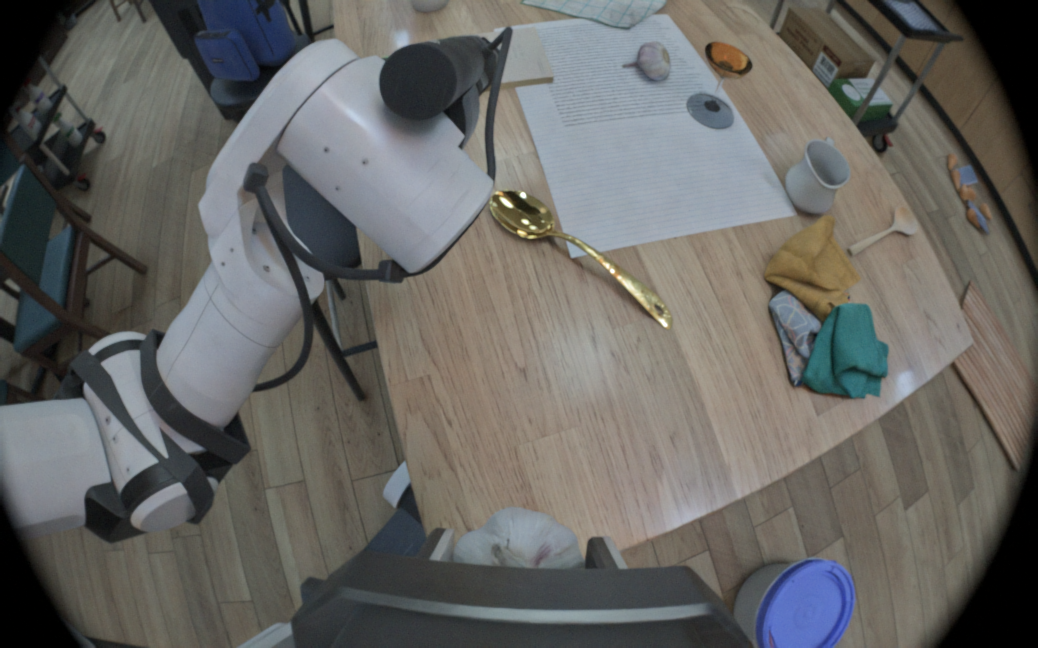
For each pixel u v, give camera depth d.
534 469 0.426
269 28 0.944
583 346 0.468
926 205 1.631
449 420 0.447
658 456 0.424
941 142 1.803
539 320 0.481
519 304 0.488
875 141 1.729
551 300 0.488
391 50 0.661
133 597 1.140
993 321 1.346
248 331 0.239
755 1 2.227
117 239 1.756
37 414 0.187
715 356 0.457
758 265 0.493
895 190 0.532
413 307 0.492
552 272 0.500
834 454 1.274
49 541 1.186
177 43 1.436
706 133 0.568
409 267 0.241
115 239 1.758
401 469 1.151
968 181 1.634
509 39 0.273
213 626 1.129
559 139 0.569
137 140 2.029
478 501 0.417
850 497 1.211
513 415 0.446
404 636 0.084
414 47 0.177
